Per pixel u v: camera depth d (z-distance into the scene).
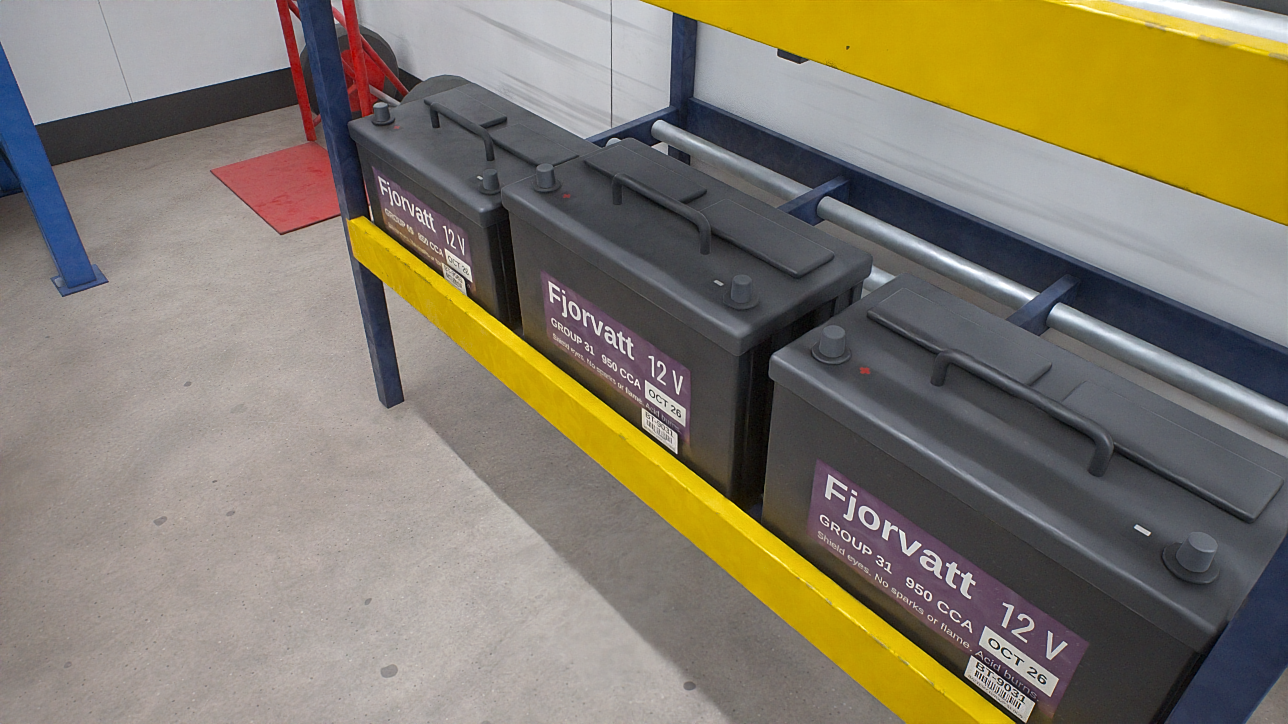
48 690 1.021
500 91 2.019
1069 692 0.600
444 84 1.866
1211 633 0.494
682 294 0.748
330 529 1.218
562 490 1.284
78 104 2.057
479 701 1.019
